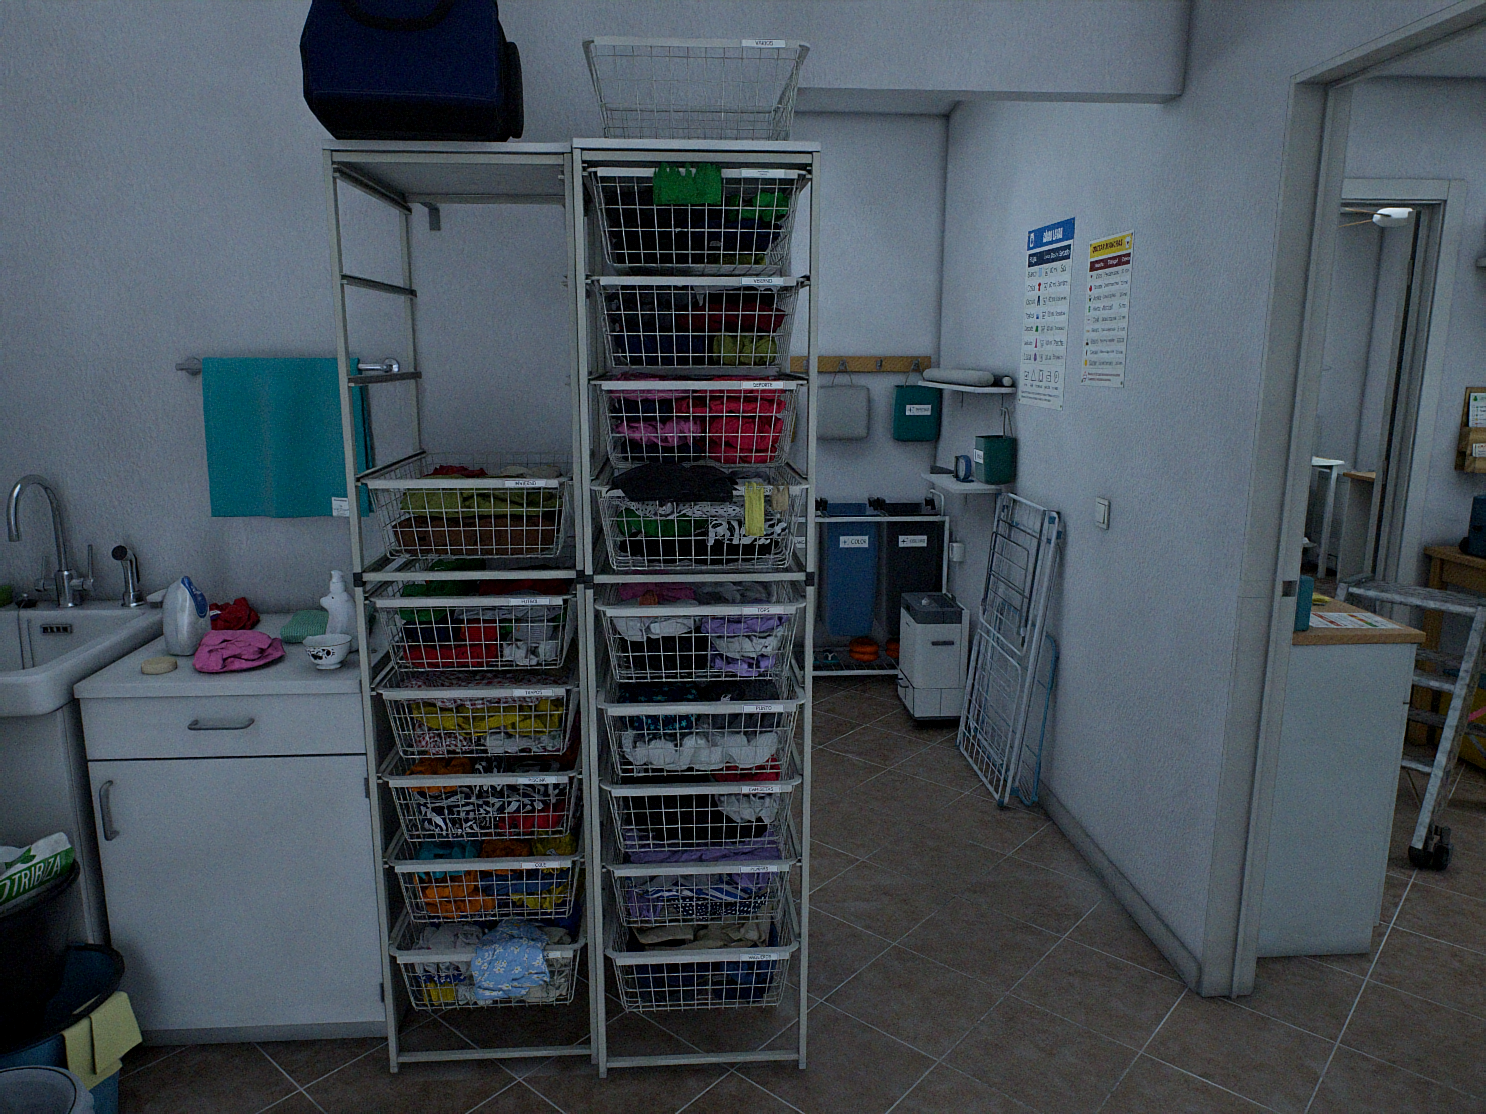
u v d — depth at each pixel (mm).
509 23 2352
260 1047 2260
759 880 2133
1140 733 2747
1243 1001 2425
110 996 1938
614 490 1825
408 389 2497
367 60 1682
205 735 2070
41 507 2495
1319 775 2510
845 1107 2084
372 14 1687
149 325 2429
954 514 4526
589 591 1958
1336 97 2051
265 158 2374
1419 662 3972
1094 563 3033
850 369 4724
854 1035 2303
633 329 1944
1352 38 1867
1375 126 3605
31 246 2378
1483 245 3713
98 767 2069
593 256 2374
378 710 2185
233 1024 2199
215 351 2450
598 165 1971
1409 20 1723
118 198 2370
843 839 3227
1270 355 2146
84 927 2098
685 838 2092
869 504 4695
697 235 1922
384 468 2118
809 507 1954
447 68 1709
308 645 2138
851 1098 2109
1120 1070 2192
